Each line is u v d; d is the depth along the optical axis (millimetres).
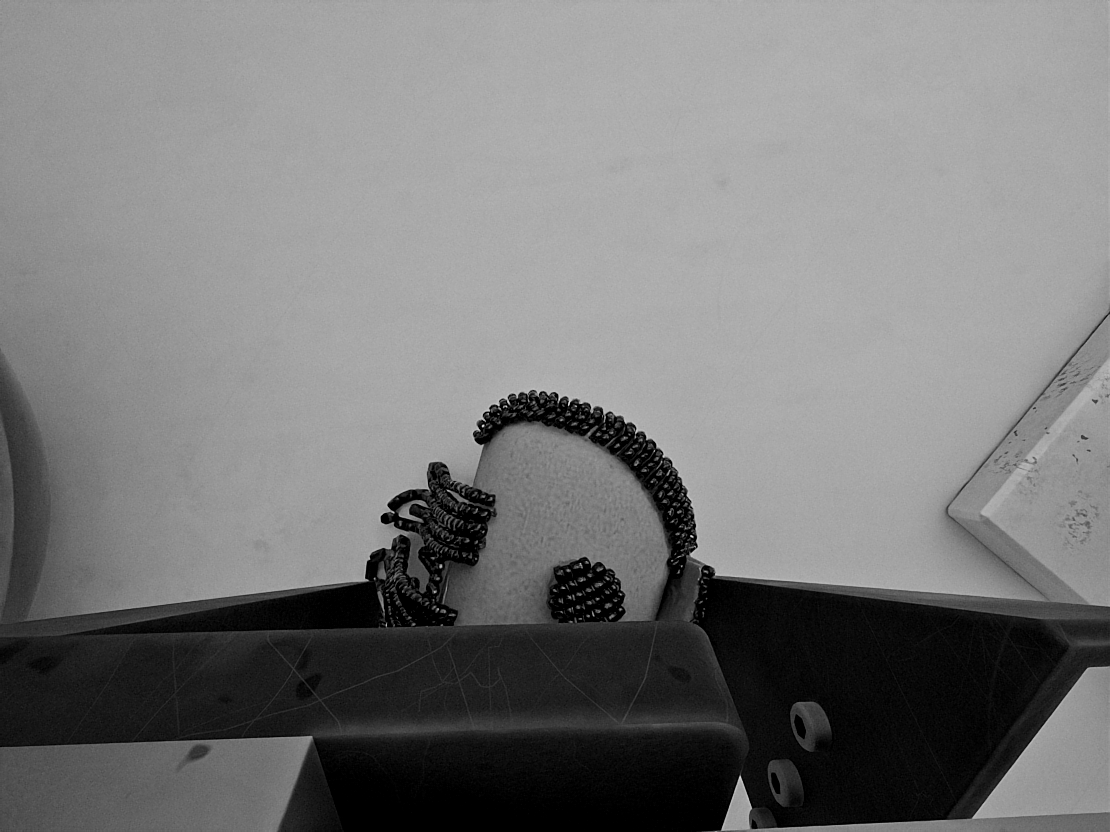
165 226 150
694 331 148
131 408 148
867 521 145
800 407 147
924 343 147
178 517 147
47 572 146
